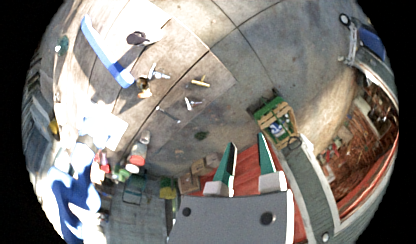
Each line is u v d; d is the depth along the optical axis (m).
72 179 0.158
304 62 1.112
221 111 1.515
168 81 0.341
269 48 0.993
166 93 0.385
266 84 1.316
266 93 1.413
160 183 2.881
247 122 1.744
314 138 2.943
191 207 0.056
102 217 1.054
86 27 0.111
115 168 0.595
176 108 0.418
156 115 0.423
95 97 0.303
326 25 0.641
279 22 0.772
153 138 0.509
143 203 2.204
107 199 1.494
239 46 0.969
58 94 0.191
